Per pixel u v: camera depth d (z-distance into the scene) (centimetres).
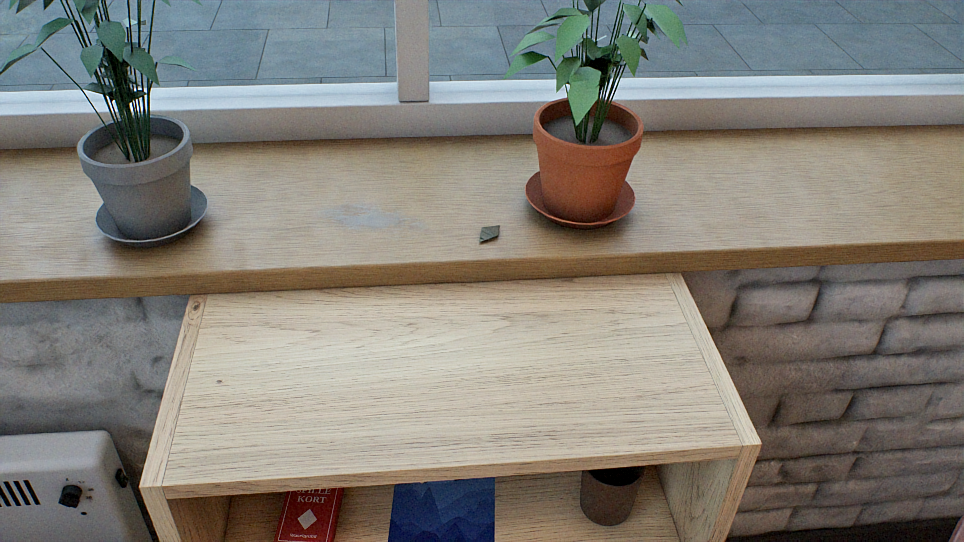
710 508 86.3
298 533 93.1
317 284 92.8
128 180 86.2
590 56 90.5
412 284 94.6
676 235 98.6
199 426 76.9
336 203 101.6
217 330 87.4
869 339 114.3
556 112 100.1
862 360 117.6
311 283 92.6
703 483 88.1
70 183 103.2
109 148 92.3
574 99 83.1
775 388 119.0
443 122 114.7
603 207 98.0
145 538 114.6
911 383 121.7
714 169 111.3
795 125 121.6
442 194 104.0
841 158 114.9
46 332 97.0
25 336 96.8
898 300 110.3
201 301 91.1
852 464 134.9
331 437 76.5
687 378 84.1
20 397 103.0
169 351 101.4
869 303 109.9
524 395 81.5
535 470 76.0
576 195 95.9
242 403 79.4
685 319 91.5
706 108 118.1
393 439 76.5
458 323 89.7
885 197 107.1
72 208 98.9
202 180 104.8
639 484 93.9
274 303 91.2
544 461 75.3
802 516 142.2
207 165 107.7
